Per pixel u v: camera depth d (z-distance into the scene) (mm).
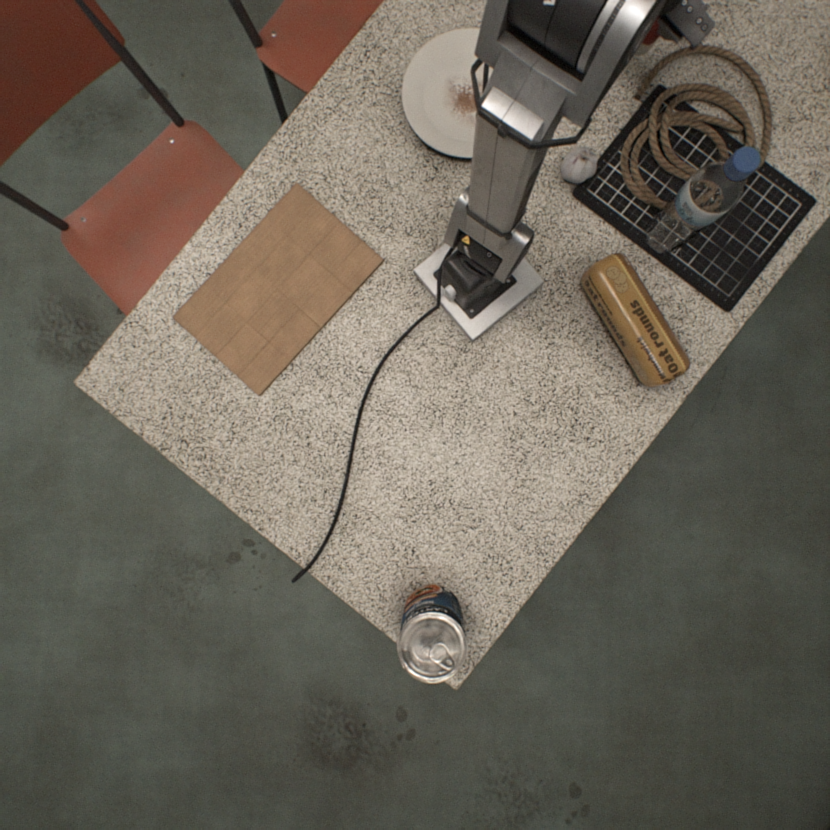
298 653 1425
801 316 1438
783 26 715
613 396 700
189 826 1413
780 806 1391
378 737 1414
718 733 1400
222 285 709
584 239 708
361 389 705
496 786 1404
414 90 706
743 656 1407
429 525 697
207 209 1014
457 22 722
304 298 706
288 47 1021
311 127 720
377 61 722
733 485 1424
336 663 1423
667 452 1430
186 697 1426
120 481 1450
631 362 677
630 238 704
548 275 707
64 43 782
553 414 700
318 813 1409
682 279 703
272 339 705
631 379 700
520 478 698
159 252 1013
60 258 1475
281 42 1022
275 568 1435
